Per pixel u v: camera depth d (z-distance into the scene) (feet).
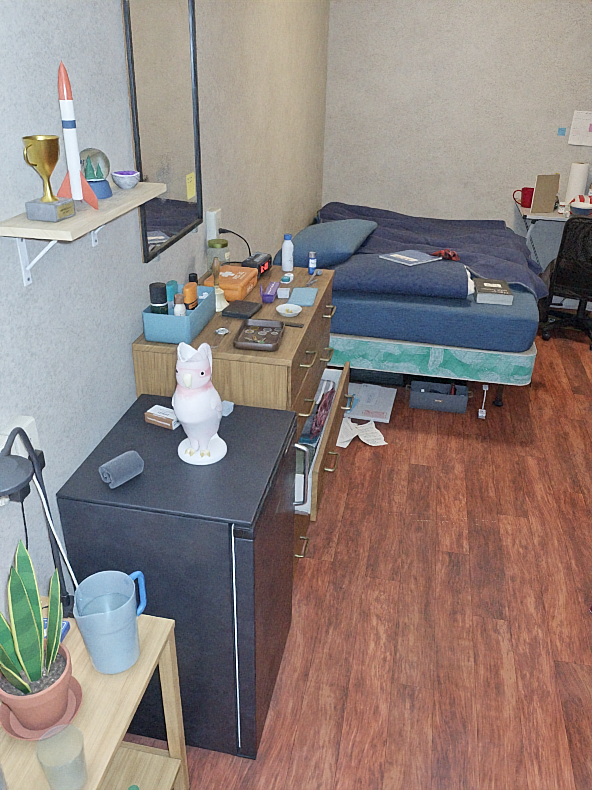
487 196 15.491
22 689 3.610
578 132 14.490
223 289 6.853
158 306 5.817
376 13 14.183
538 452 10.397
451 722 6.183
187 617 5.021
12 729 3.812
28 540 4.654
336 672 6.661
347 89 15.003
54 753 3.713
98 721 3.902
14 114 3.949
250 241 9.869
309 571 7.940
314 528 8.648
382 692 6.463
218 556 4.663
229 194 8.538
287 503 5.834
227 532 4.543
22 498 4.148
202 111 7.185
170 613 5.037
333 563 8.072
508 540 8.518
